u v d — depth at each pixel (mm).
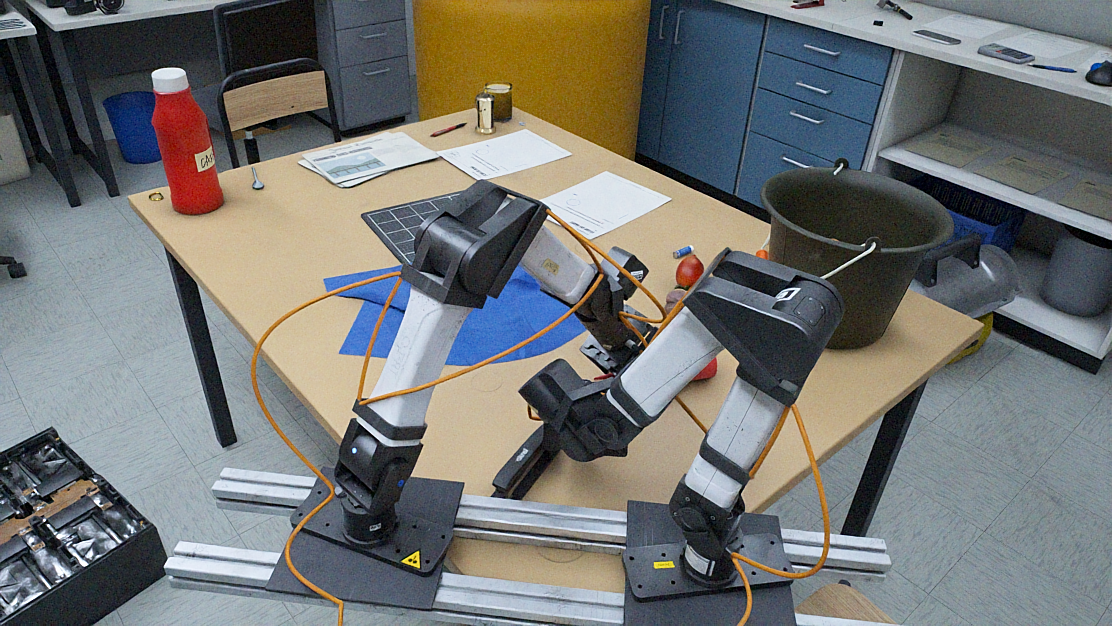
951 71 3002
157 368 2478
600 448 883
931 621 1815
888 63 2719
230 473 1056
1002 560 1967
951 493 2150
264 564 943
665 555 952
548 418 934
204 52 3981
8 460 1949
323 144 3992
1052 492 2165
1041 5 2817
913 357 1392
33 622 1612
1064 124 2857
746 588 861
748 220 1808
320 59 3925
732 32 3159
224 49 2808
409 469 912
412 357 871
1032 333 2727
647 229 1754
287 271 1558
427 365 884
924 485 2172
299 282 1526
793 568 992
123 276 2912
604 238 1713
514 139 2155
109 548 1743
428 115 3195
